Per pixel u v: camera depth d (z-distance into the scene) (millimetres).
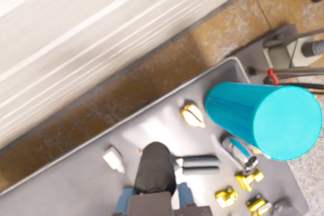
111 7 220
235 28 1159
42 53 219
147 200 167
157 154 285
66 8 161
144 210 157
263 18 1172
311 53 932
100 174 633
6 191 620
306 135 381
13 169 1101
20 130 818
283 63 1053
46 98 492
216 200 693
